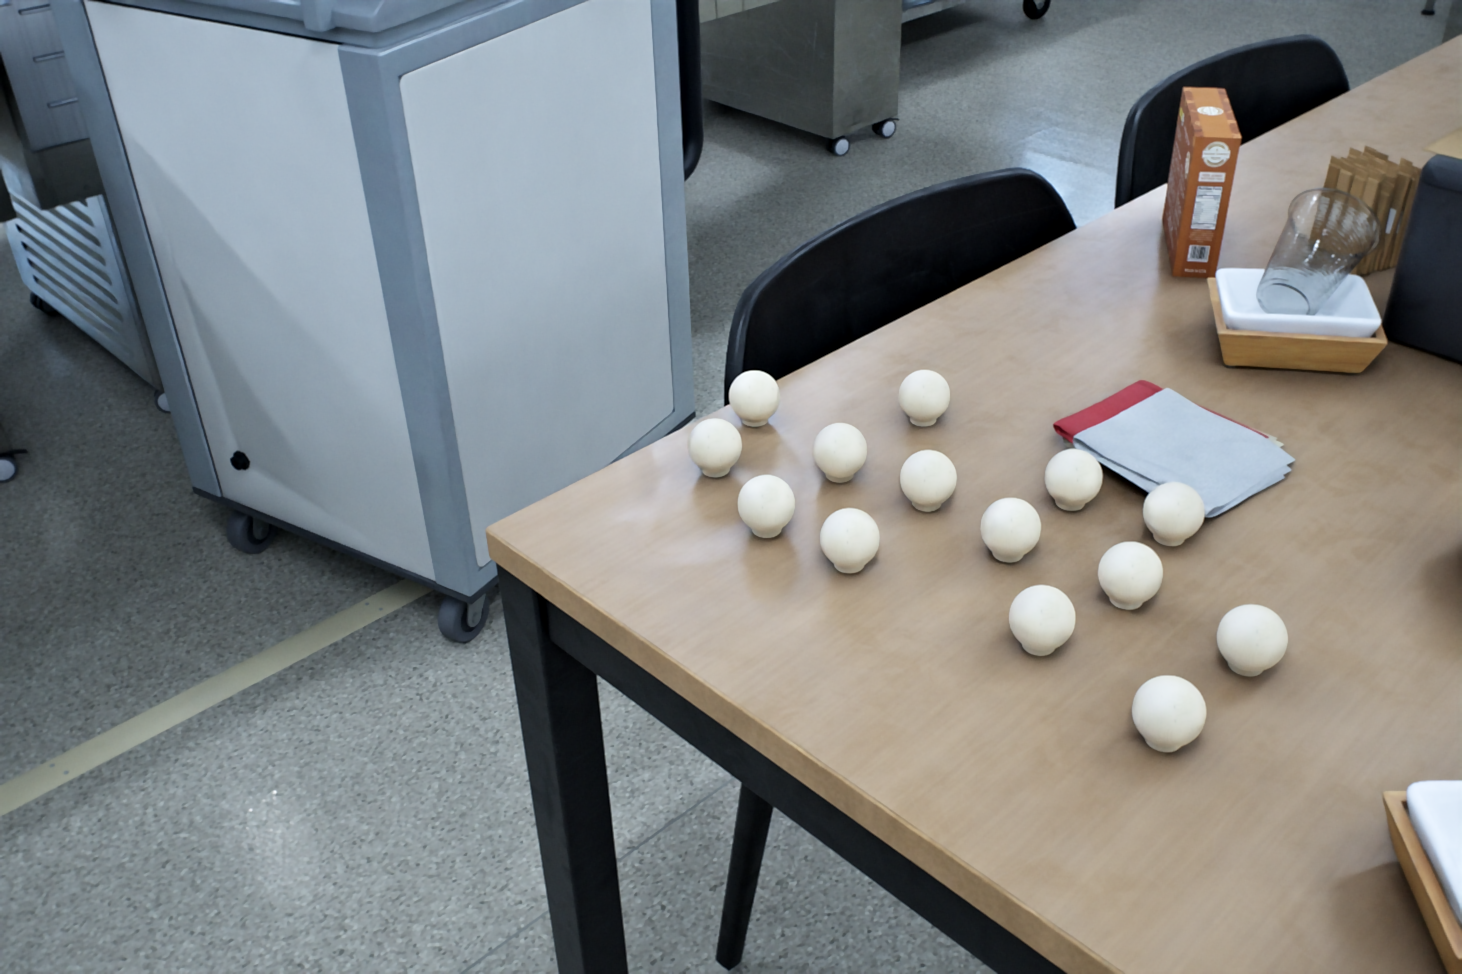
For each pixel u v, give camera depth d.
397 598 2.056
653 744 1.792
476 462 1.788
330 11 1.456
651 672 0.839
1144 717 0.728
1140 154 1.444
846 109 3.457
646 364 2.082
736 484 0.967
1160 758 0.739
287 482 1.965
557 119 1.737
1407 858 0.644
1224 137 1.150
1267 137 1.507
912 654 0.813
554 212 1.784
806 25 3.375
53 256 2.630
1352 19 4.432
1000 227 1.306
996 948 0.707
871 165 3.473
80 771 1.774
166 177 1.758
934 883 0.724
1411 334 1.097
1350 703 0.770
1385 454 0.979
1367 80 3.927
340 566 2.129
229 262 1.777
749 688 0.792
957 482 0.962
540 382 1.861
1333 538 0.898
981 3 4.695
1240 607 0.784
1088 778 0.728
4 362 2.710
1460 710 0.763
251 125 1.621
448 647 1.963
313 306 1.731
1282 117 1.648
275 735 1.823
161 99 1.685
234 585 2.095
